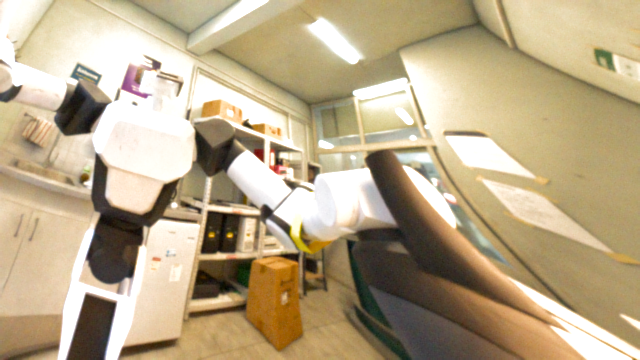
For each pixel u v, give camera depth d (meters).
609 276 1.070
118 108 0.538
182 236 1.336
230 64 3.321
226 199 2.302
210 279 1.520
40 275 0.896
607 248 1.083
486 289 0.109
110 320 0.335
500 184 1.245
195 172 2.270
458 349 0.112
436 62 1.768
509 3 1.109
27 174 1.123
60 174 1.561
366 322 1.513
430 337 0.117
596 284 1.076
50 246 0.999
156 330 0.962
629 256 1.065
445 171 1.944
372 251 0.145
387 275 0.133
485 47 1.516
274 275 1.363
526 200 1.191
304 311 1.516
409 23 1.869
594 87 1.219
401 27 1.947
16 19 1.469
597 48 0.980
